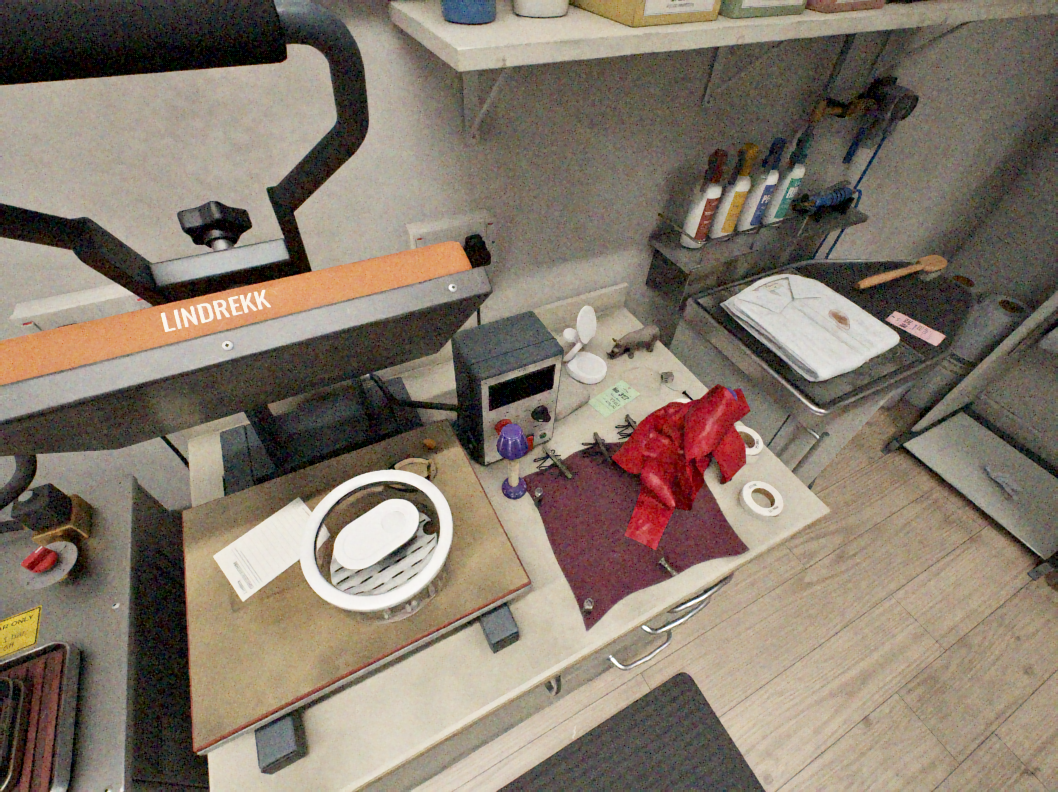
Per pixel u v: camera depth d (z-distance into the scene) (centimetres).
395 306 33.3
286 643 50.7
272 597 53.7
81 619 57.6
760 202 100.3
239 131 58.2
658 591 69.1
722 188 97.6
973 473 180.5
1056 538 163.7
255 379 37.6
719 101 88.0
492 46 44.3
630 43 50.1
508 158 76.6
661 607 67.7
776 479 82.8
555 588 68.8
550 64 69.6
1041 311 145.9
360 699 58.8
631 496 79.3
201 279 38.8
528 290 98.4
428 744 56.2
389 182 70.6
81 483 81.2
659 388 96.2
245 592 53.6
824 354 84.7
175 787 55.7
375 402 84.5
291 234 35.3
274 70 55.7
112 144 53.6
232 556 56.3
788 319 90.9
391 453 67.2
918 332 95.5
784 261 109.5
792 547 162.5
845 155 104.7
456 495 63.2
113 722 51.0
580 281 103.7
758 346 90.7
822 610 148.9
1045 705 134.0
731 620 145.8
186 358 29.1
